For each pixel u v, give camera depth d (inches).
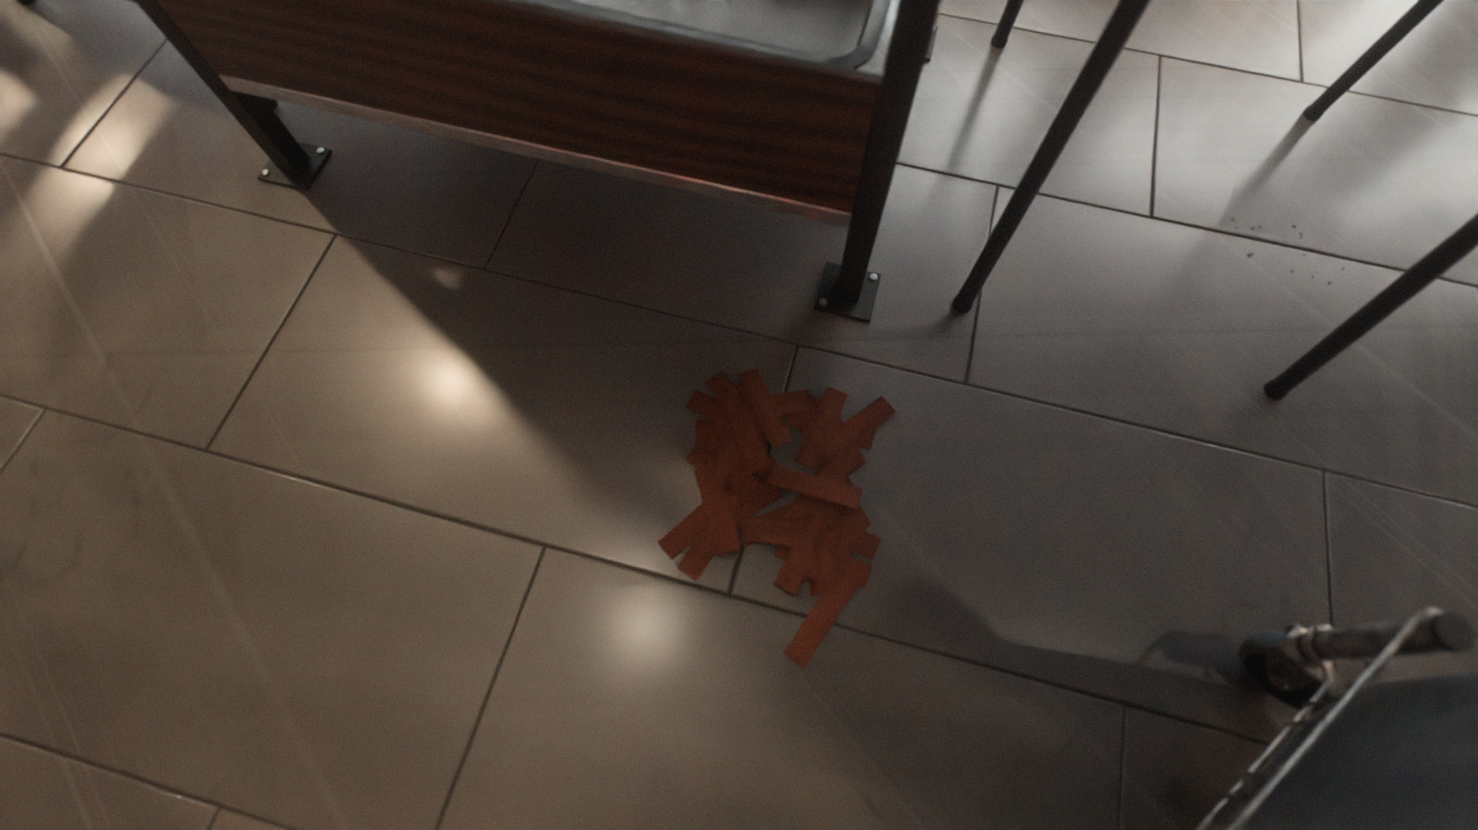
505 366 32.25
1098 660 27.52
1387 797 16.88
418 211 35.58
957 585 28.59
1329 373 32.52
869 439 30.99
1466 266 34.91
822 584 28.52
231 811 25.30
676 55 23.22
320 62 28.08
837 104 23.30
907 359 32.60
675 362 32.41
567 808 25.37
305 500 29.69
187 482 29.95
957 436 31.12
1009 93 39.11
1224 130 38.21
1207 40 40.89
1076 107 23.46
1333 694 24.28
